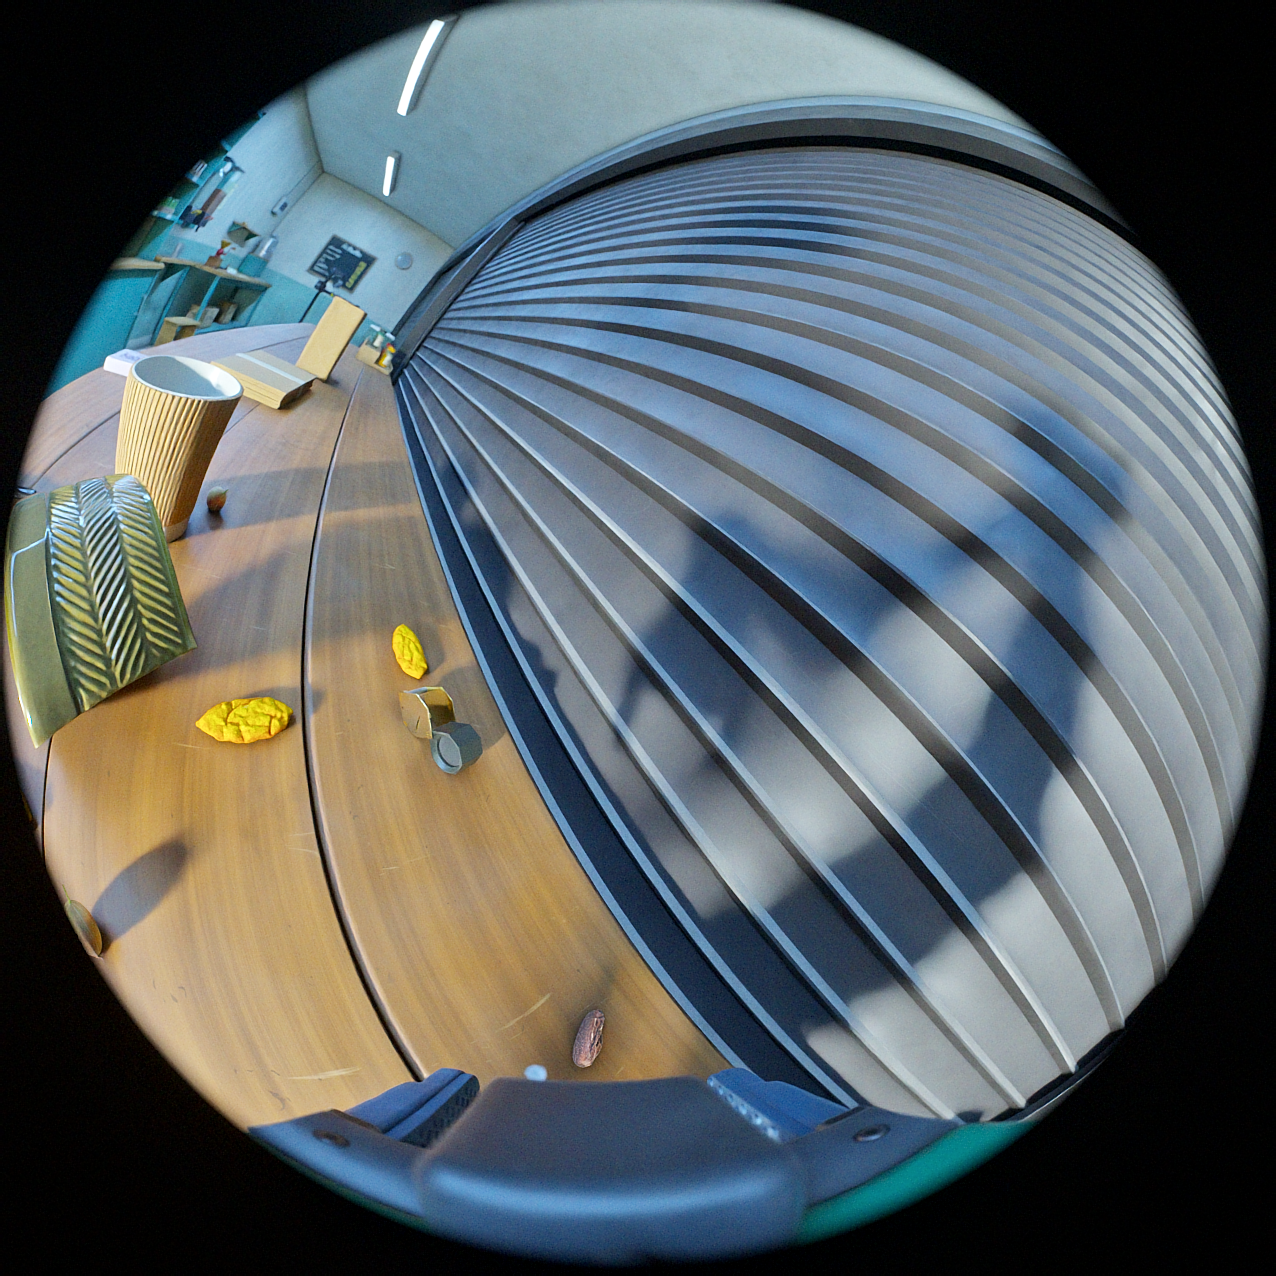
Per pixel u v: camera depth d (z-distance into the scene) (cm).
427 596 34.1
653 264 52.4
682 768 32.2
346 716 18.1
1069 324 12.5
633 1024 13.4
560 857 21.4
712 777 30.5
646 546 39.2
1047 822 13.9
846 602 26.9
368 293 320.7
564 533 47.0
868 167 27.3
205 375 11.0
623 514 42.1
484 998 11.0
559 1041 10.7
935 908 17.5
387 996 8.3
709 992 24.9
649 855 31.7
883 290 27.1
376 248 274.4
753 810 27.8
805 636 28.6
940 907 17.2
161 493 9.7
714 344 38.1
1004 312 18.2
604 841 35.0
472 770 22.5
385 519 38.8
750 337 36.4
